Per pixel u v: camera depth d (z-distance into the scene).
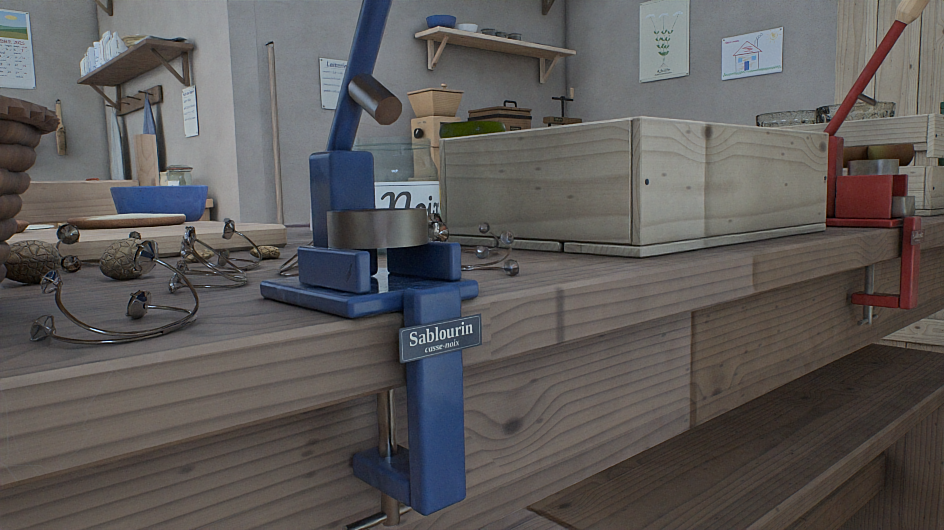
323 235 0.367
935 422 1.323
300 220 2.980
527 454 0.473
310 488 0.360
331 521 0.370
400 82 3.283
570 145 0.570
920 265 1.047
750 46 3.211
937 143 0.994
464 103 3.561
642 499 0.810
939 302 1.130
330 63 3.020
